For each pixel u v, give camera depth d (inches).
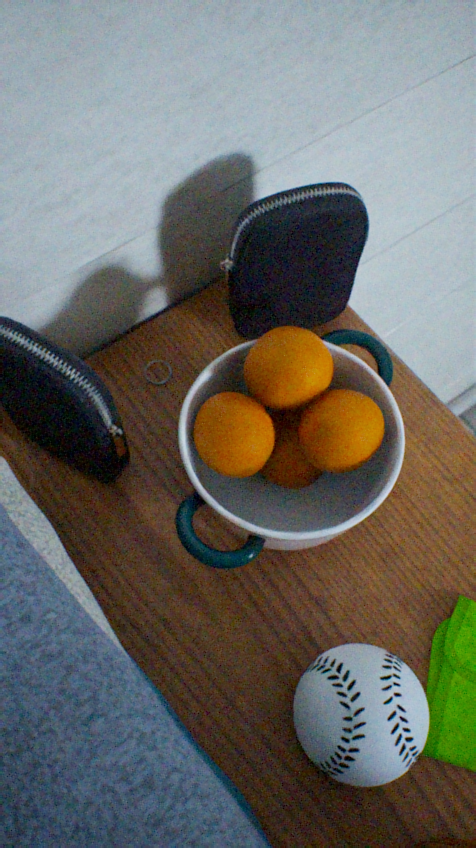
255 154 19.29
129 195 17.54
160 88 15.63
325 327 21.93
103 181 16.67
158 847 10.05
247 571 18.66
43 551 14.49
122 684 11.33
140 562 18.72
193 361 21.36
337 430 16.27
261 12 15.75
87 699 11.00
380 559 18.84
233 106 17.41
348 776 14.85
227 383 18.41
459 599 18.20
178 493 19.56
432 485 19.75
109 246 18.49
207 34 15.31
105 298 20.12
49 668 11.14
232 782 15.57
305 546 16.98
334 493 19.10
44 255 17.31
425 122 23.43
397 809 16.34
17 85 13.50
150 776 10.56
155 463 19.93
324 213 17.37
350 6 17.28
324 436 16.42
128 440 20.22
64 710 10.86
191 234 20.32
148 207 18.28
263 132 18.81
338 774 14.95
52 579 12.33
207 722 17.08
